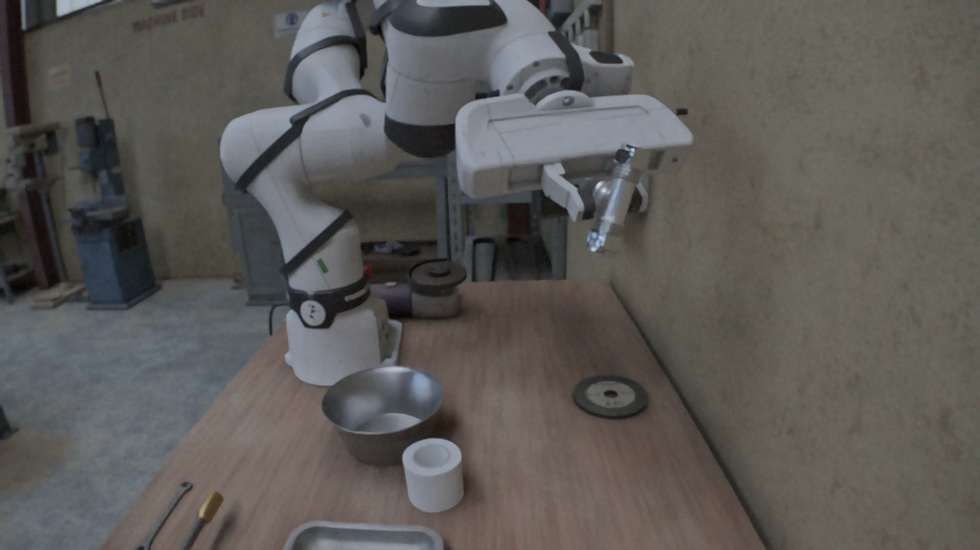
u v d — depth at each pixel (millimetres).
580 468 506
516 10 447
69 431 1727
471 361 740
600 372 699
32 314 3037
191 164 3444
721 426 514
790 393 377
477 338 814
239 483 473
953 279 203
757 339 439
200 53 3141
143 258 3374
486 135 368
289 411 609
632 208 356
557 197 363
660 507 442
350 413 573
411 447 471
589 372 700
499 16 422
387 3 551
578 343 788
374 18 567
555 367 717
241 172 579
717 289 532
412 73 437
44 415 1812
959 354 197
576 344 785
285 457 520
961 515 181
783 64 359
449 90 454
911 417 232
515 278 1964
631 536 410
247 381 678
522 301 963
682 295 644
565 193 353
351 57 661
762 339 429
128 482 1490
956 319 201
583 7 985
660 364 738
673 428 563
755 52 402
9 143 2697
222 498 412
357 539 402
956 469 190
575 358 741
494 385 674
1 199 3256
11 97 2936
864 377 281
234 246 3146
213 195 3539
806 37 319
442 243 3122
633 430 565
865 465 271
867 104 263
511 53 414
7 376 2114
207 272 3766
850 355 298
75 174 3420
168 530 395
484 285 1053
